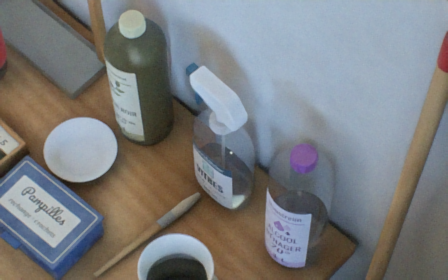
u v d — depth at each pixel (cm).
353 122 132.8
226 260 152.9
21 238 149.5
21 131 163.9
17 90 167.6
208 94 137.4
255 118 152.8
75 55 170.4
